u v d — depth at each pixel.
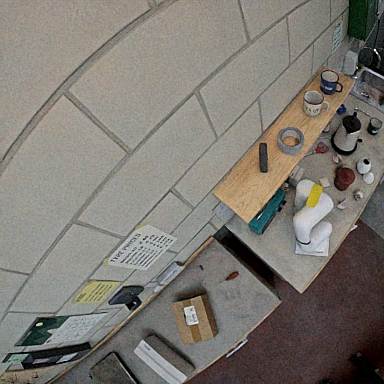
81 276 0.639
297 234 0.743
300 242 0.770
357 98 1.226
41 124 0.313
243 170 0.876
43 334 0.669
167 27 0.352
